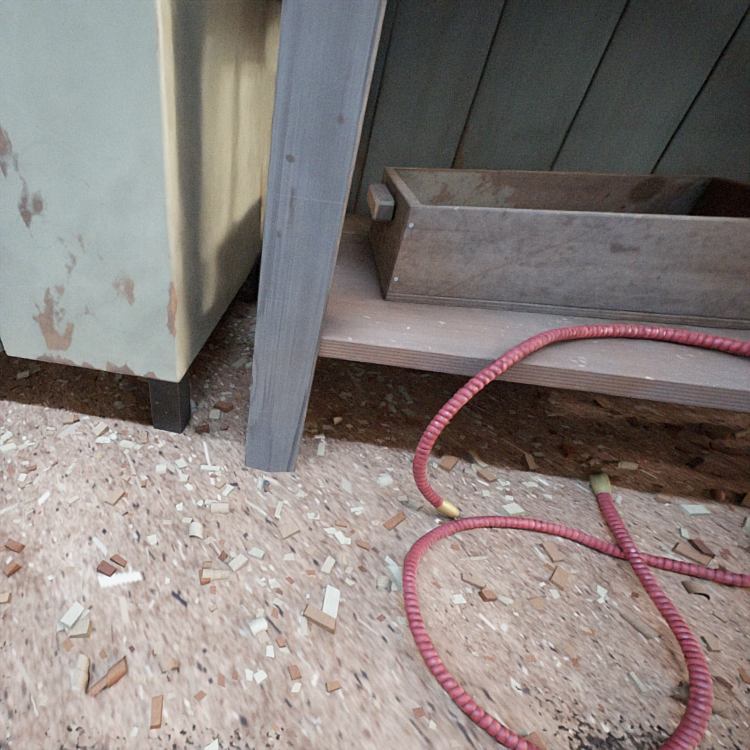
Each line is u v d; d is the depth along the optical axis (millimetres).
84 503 440
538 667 322
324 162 286
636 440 520
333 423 551
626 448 508
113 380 632
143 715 298
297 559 385
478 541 404
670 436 528
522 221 366
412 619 330
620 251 364
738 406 312
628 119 610
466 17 592
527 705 304
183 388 503
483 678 317
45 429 537
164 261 342
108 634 340
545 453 502
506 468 484
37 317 416
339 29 244
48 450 505
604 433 530
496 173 555
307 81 263
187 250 369
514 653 331
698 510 427
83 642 336
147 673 318
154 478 470
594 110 614
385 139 701
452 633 341
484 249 386
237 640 334
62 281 382
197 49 310
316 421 555
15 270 389
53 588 373
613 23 560
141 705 302
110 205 326
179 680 315
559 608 351
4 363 693
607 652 327
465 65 622
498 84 625
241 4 389
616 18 556
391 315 407
